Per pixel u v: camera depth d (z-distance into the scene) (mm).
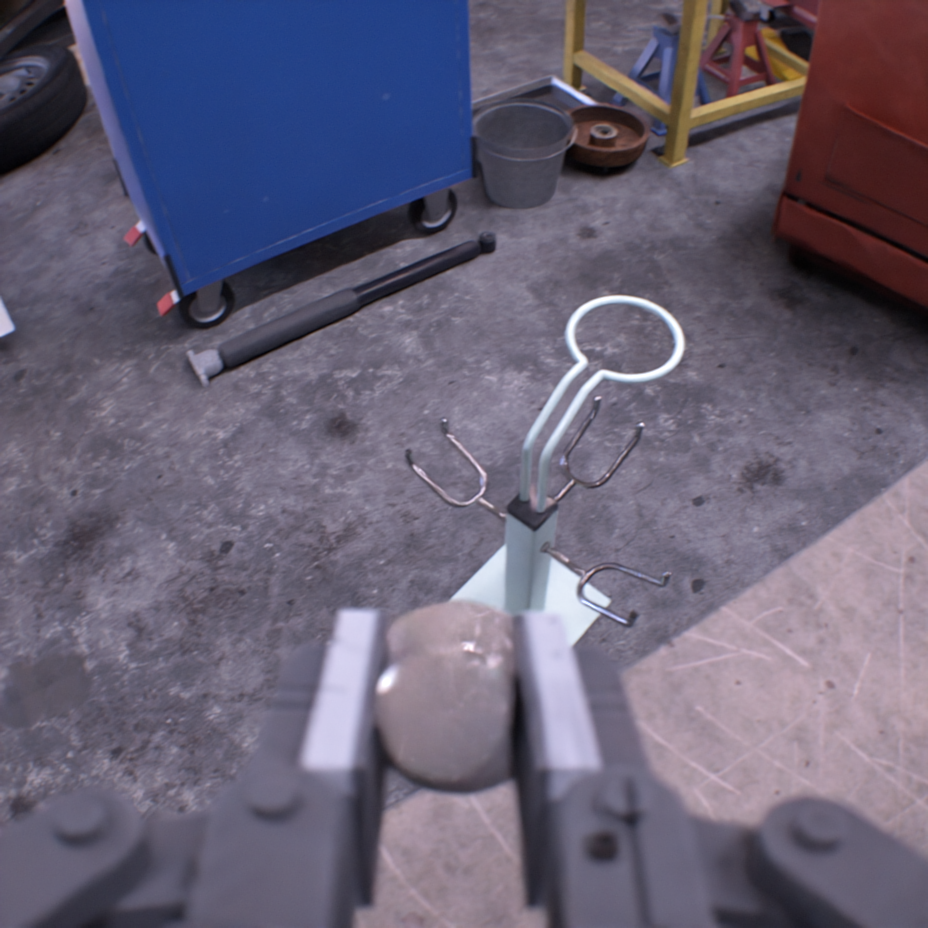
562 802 83
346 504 1459
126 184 1701
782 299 1713
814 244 1594
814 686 315
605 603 1316
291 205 1555
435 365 1638
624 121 2017
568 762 83
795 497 1418
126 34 1131
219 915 61
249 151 1418
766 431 1505
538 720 90
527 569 1155
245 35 1244
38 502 1493
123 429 1586
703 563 1354
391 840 291
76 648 1313
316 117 1438
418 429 1547
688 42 1721
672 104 1885
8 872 62
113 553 1420
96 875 64
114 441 1569
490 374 1618
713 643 330
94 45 1117
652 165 2014
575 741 86
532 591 1210
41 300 1839
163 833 76
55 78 2166
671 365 965
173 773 1185
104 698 1259
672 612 1305
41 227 2017
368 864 87
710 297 1720
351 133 1504
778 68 2281
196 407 1608
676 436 1509
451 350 1660
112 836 69
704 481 1448
